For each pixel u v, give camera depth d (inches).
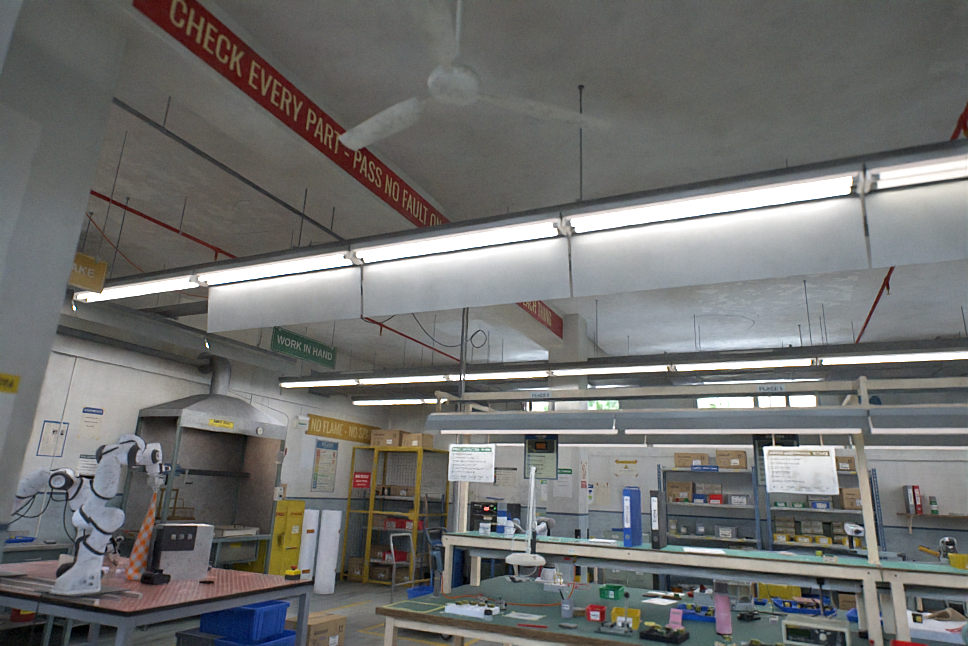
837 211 100.03
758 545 292.56
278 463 289.59
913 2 100.18
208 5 105.30
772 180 100.36
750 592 143.99
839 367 241.74
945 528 278.99
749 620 131.58
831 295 238.91
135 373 255.96
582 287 117.10
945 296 234.39
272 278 151.28
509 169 157.14
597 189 165.28
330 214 187.73
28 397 79.08
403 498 373.21
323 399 362.69
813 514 302.10
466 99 91.92
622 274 114.07
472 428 145.49
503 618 122.00
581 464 261.51
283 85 120.67
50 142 84.14
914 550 281.61
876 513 276.44
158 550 142.07
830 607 142.38
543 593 155.81
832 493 118.67
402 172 159.80
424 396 352.17
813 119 131.44
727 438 154.59
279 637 175.19
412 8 76.04
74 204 86.44
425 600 138.21
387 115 98.68
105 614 107.24
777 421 118.86
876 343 238.54
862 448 127.93
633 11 104.61
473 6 105.08
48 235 82.92
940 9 101.33
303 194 175.63
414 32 111.65
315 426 354.16
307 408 349.51
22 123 81.07
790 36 108.59
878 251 96.97
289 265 143.37
